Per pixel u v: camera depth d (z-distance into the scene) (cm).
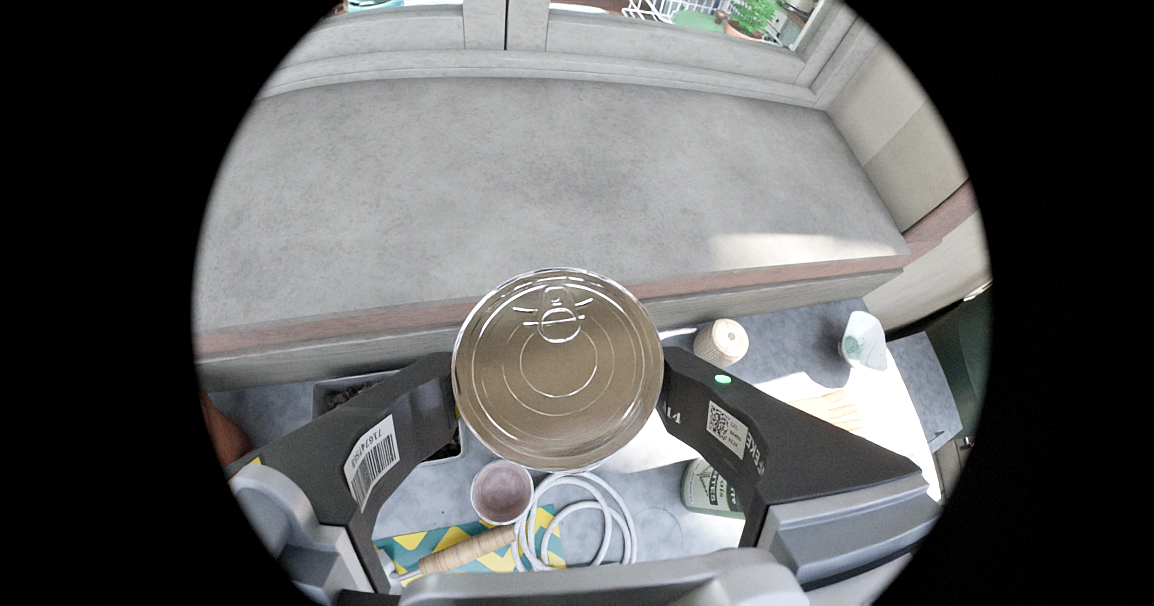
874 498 6.1
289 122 34.7
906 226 50.8
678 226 40.5
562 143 41.6
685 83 51.0
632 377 12.4
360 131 36.2
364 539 5.9
